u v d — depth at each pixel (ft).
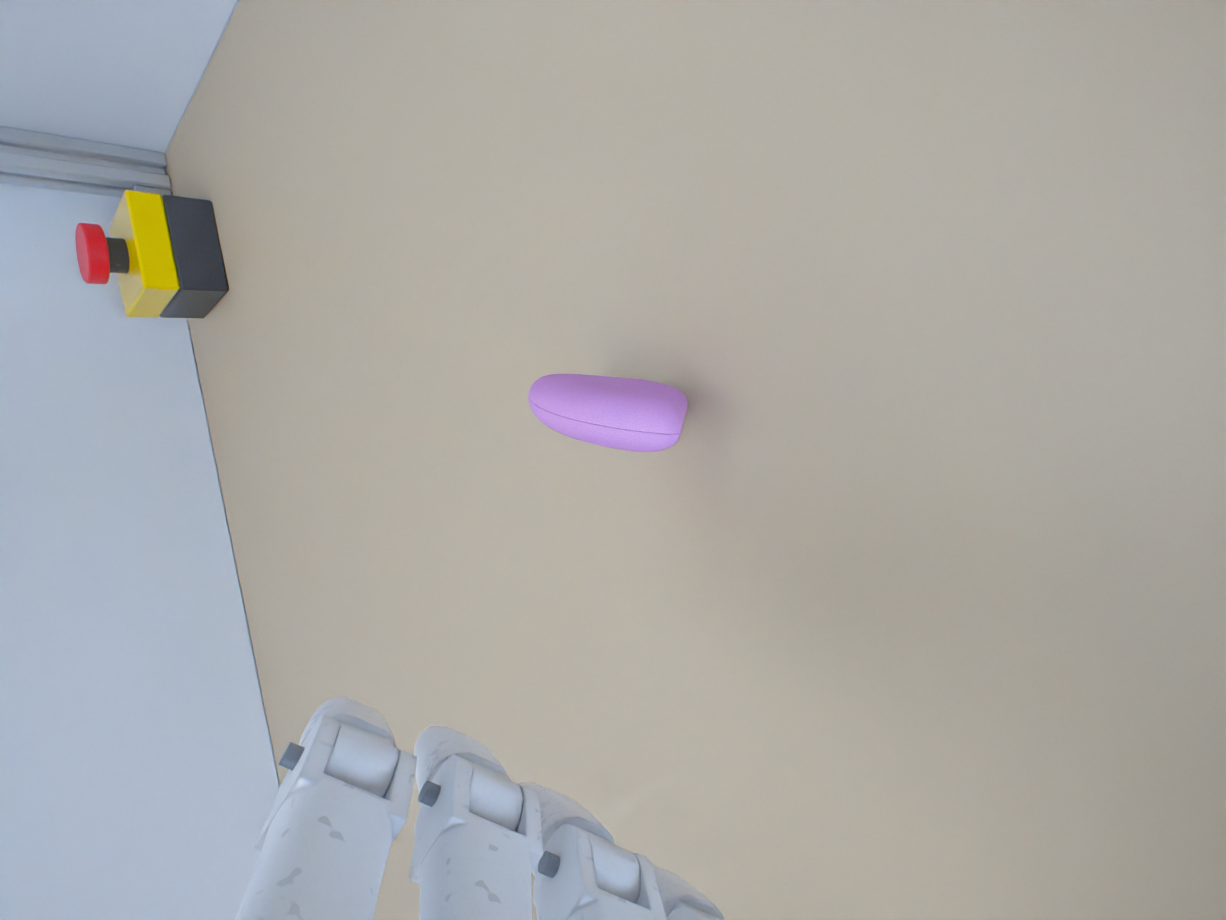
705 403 0.710
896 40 0.534
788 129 0.606
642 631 0.822
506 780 0.338
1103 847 0.512
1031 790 0.541
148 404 1.819
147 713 1.727
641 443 0.591
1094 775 0.509
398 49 1.010
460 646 1.123
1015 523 0.523
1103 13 0.445
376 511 1.267
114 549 1.726
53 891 1.562
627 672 0.850
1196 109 0.421
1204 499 0.444
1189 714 0.465
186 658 1.800
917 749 0.602
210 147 1.602
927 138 0.528
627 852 0.342
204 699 1.816
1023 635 0.530
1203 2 0.412
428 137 0.988
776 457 0.660
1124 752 0.494
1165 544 0.461
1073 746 0.516
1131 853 0.500
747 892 0.763
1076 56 0.458
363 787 0.287
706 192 0.674
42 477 1.648
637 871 0.332
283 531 1.617
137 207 1.531
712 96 0.654
